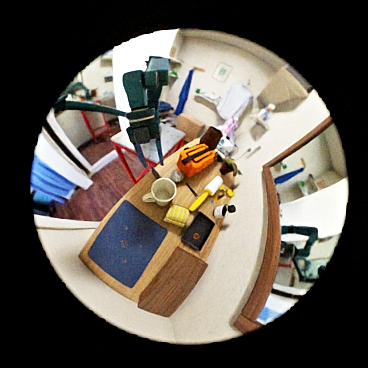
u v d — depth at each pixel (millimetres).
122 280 123
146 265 184
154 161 384
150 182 322
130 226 224
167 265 189
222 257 219
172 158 417
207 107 1344
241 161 639
